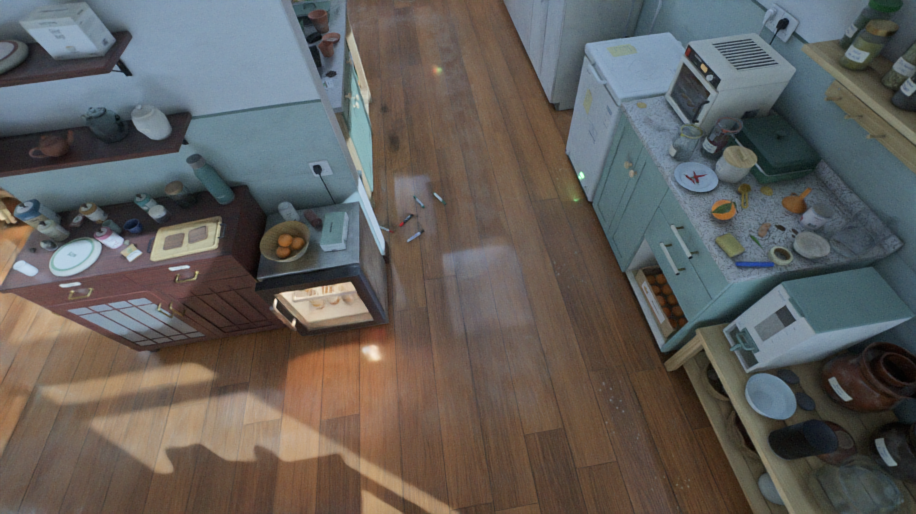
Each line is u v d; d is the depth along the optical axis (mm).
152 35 1262
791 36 1652
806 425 1348
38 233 1710
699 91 1722
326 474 1859
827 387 1471
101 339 2312
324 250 1789
